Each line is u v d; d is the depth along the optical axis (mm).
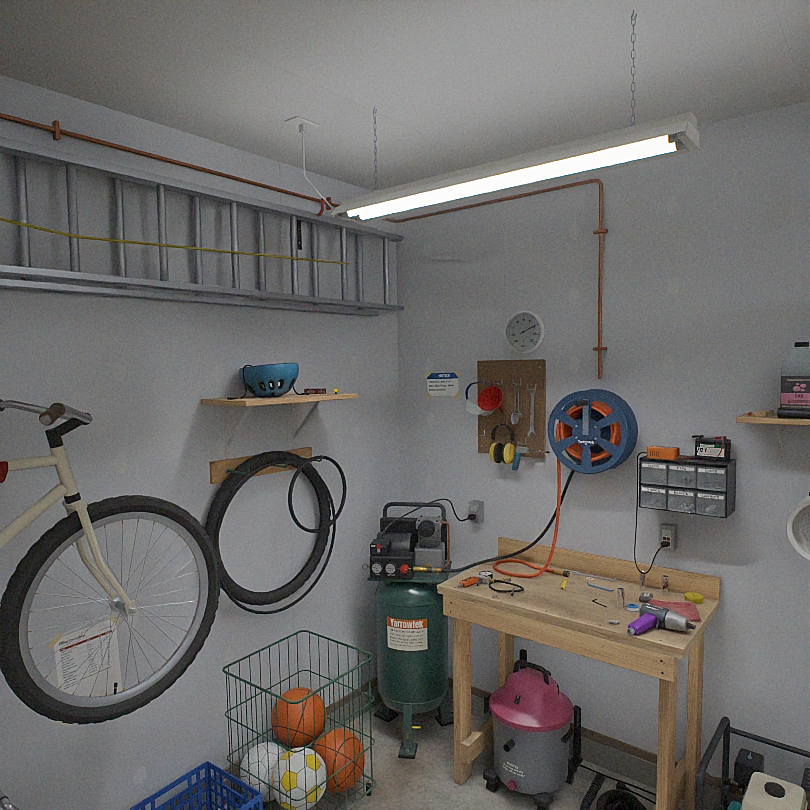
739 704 2388
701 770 2046
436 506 3138
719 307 2340
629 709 2672
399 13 1564
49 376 1981
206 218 2410
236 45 1705
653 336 2503
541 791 2477
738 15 1586
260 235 2562
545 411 2828
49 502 1637
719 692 2432
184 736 2410
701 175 2347
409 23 1611
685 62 1839
